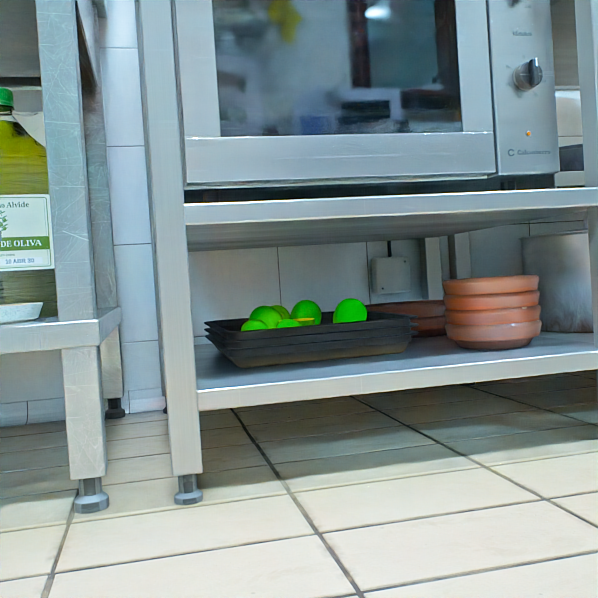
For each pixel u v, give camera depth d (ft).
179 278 2.450
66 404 2.426
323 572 1.834
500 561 1.828
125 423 4.070
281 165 2.759
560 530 2.012
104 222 4.207
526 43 2.993
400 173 2.870
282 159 2.760
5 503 2.639
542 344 3.169
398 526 2.129
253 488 2.620
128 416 4.288
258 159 2.739
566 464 2.659
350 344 3.087
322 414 3.945
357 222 2.863
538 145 3.008
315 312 3.531
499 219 3.269
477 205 2.714
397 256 4.867
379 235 3.957
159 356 4.265
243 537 2.124
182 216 2.451
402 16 2.879
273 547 2.028
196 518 2.325
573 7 3.365
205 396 2.485
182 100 2.673
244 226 2.681
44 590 1.850
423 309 3.795
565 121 5.152
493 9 2.958
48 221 2.959
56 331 2.401
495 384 4.580
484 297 3.020
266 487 2.622
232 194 3.029
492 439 3.118
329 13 2.810
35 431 4.011
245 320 3.992
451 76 2.928
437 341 3.610
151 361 4.500
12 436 3.926
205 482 2.742
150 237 4.494
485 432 3.261
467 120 2.935
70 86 2.423
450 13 2.926
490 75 2.983
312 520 2.234
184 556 2.006
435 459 2.854
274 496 2.522
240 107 2.732
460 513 2.207
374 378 2.625
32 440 3.765
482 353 2.987
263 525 2.217
